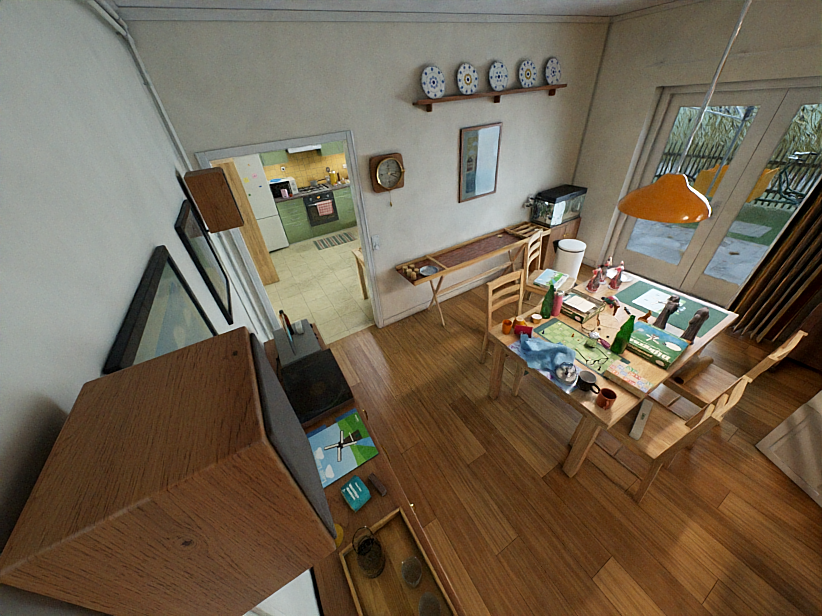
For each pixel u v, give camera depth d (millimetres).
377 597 1048
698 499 1835
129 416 300
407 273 2996
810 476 1784
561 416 2367
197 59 1720
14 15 575
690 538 1687
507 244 3417
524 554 1692
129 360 469
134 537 243
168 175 1353
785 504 1777
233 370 341
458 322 3437
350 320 3647
